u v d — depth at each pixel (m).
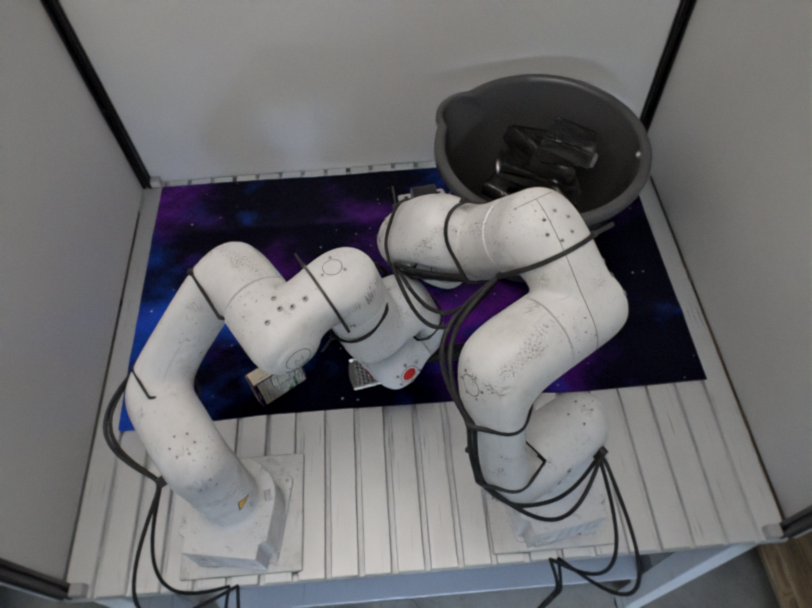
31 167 0.921
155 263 1.220
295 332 0.638
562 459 0.698
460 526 0.939
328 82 1.166
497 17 1.082
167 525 0.960
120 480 0.994
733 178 0.994
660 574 1.290
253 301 0.651
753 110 0.926
